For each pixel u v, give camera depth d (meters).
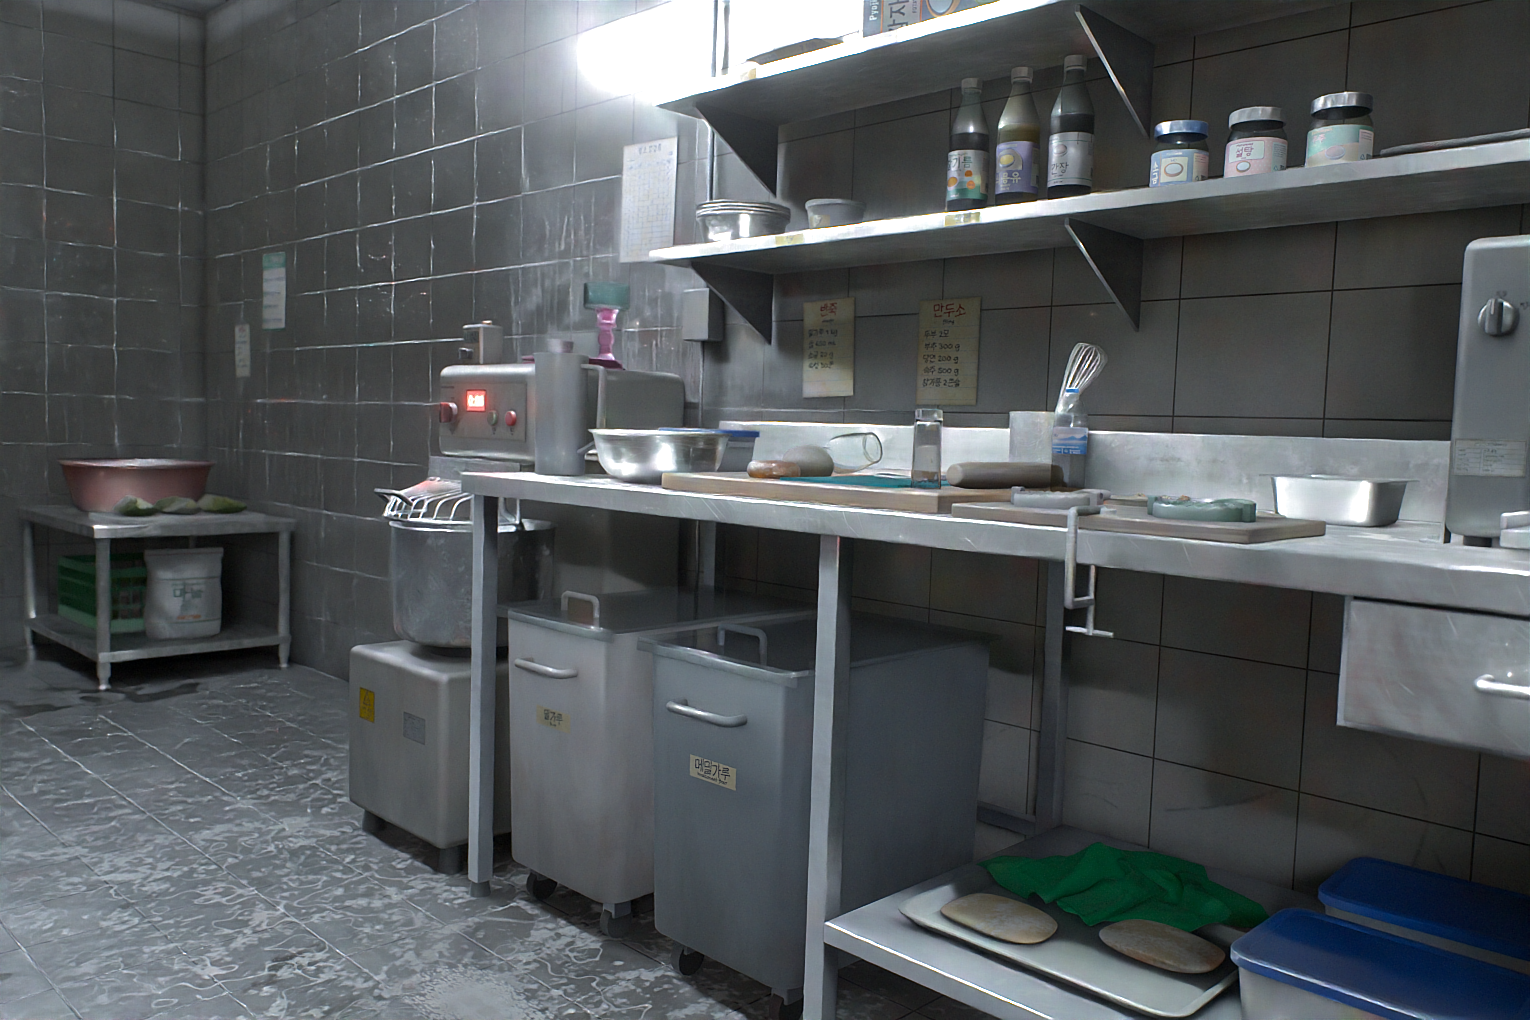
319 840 2.650
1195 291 1.999
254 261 4.690
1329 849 1.871
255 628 4.509
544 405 2.284
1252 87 1.922
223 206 4.892
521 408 2.550
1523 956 1.376
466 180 3.585
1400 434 1.782
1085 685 2.165
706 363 2.857
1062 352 2.179
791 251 2.322
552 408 2.279
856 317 2.522
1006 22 1.941
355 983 1.988
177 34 4.909
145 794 2.926
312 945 2.125
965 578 2.345
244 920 2.220
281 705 3.861
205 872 2.445
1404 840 1.794
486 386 2.644
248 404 4.771
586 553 2.767
